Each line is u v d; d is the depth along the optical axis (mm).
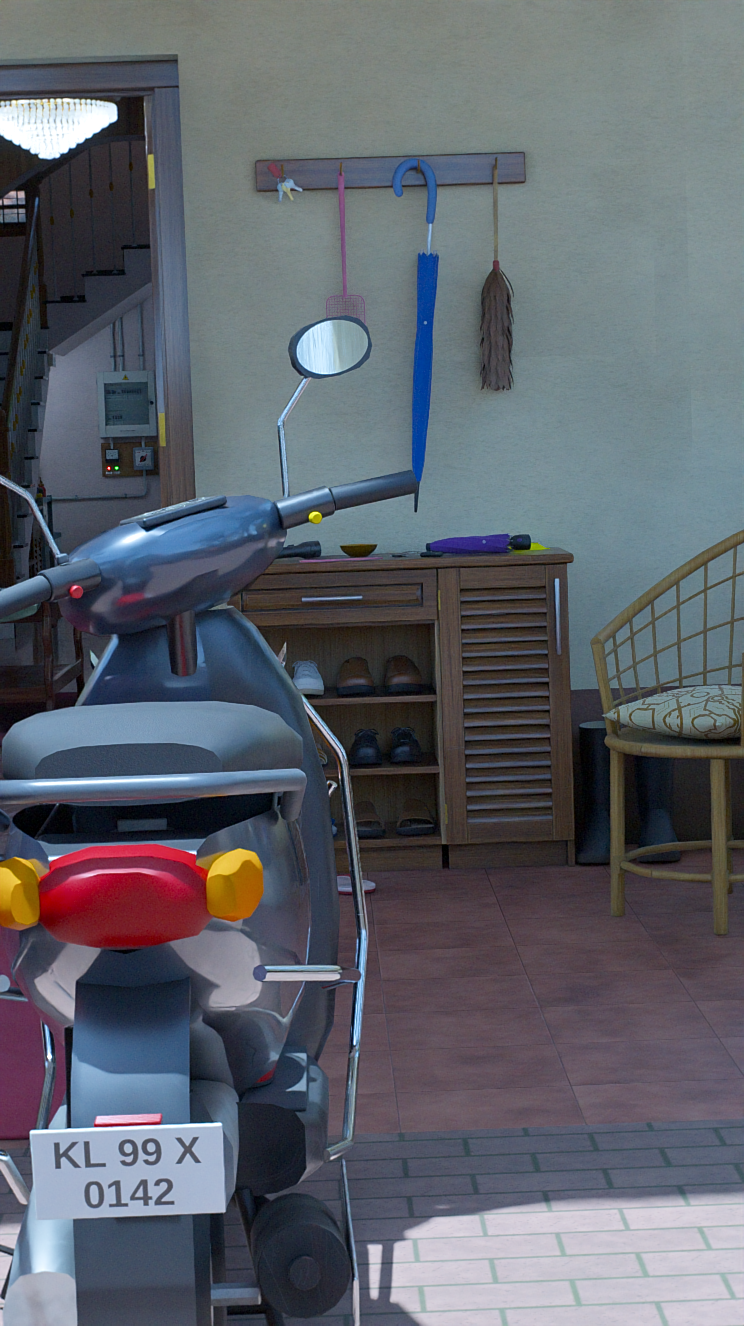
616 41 6715
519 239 6754
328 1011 3629
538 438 6801
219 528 3417
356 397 6780
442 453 6798
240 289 6747
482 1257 3532
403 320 6765
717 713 5651
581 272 6765
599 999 5073
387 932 5818
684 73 6726
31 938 2428
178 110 6801
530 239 6754
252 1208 3117
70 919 2324
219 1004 2553
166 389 6915
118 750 2475
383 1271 3488
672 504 6825
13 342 15688
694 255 6769
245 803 3166
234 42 6691
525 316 6772
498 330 6685
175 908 2324
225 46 6691
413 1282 3439
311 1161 3158
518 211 6747
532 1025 4875
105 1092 2349
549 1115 4241
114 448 18365
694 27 6716
